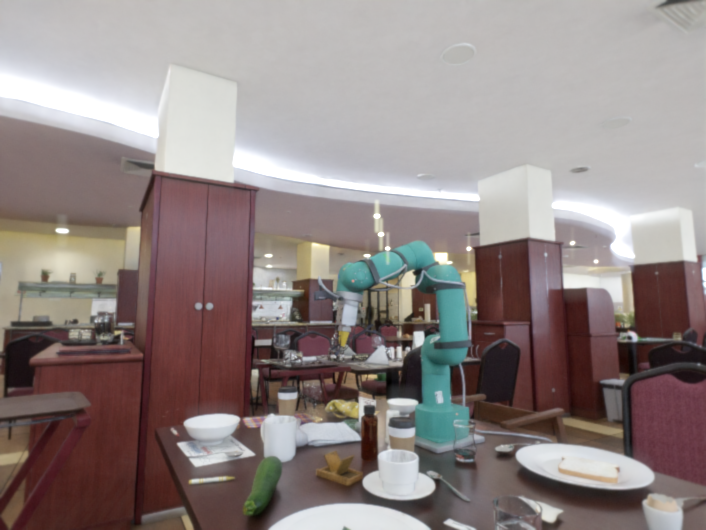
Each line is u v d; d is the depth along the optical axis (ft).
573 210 22.121
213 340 8.151
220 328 8.243
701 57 8.924
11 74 9.607
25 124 10.699
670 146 13.660
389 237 26.454
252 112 11.402
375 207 18.992
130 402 6.906
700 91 10.285
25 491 6.117
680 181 17.258
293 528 2.114
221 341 8.227
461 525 2.291
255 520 2.373
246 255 8.663
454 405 4.035
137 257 24.856
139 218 21.282
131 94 10.476
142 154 12.706
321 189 17.382
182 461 3.316
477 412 6.180
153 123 12.074
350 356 11.365
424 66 9.267
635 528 2.292
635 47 8.593
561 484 2.882
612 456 3.253
